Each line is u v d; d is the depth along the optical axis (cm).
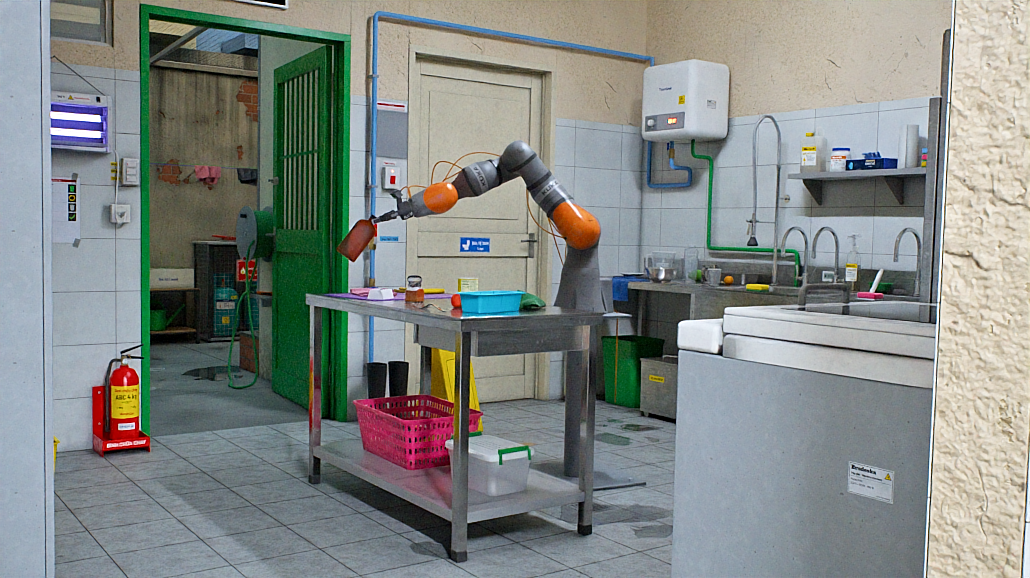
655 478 427.6
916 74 491.2
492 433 514.9
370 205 537.2
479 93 586.8
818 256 540.9
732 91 589.8
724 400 174.9
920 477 144.0
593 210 632.0
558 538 340.8
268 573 300.2
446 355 501.5
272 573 300.3
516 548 329.1
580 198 625.0
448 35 559.9
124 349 465.3
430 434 369.1
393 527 349.2
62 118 436.8
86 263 452.8
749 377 170.1
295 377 588.2
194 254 907.0
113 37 454.1
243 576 297.1
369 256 538.9
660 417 570.4
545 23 600.0
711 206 600.8
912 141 479.6
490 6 575.5
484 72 586.3
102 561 307.5
